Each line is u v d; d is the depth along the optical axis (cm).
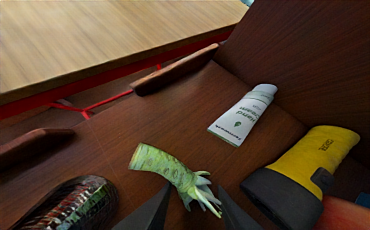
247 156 14.0
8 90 9.8
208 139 14.1
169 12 17.2
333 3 7.9
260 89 14.6
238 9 20.6
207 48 15.2
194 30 16.6
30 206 9.6
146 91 13.8
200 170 12.6
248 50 14.2
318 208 8.2
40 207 7.5
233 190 12.4
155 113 14.3
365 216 8.6
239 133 14.2
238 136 14.2
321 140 12.9
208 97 16.3
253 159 14.0
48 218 6.8
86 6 15.0
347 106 12.0
